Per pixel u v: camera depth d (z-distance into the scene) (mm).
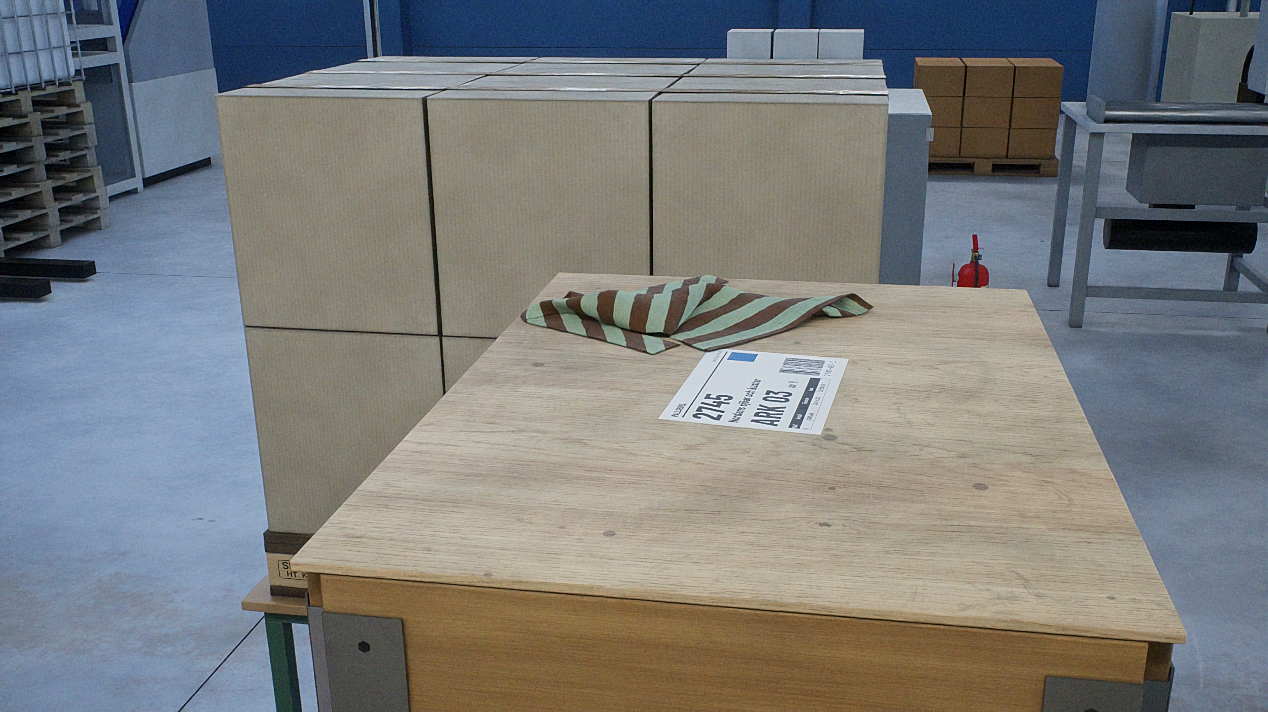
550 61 2670
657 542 866
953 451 1016
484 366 1233
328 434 2316
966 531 878
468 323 2189
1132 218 5812
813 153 1983
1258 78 5793
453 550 857
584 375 1205
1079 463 991
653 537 873
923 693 792
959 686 785
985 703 786
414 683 861
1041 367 1216
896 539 867
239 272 2238
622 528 887
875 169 1973
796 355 1256
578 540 870
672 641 812
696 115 1996
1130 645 755
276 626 2479
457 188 2109
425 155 2100
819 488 949
